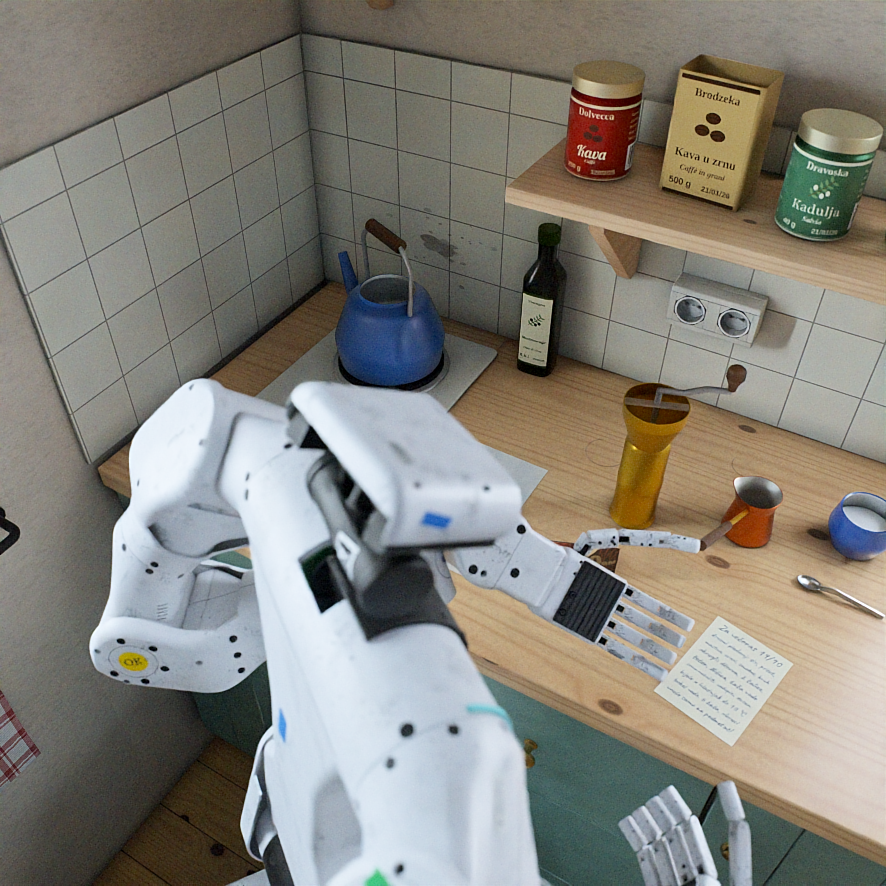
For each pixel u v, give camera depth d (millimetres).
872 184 1046
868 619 1062
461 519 466
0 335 1056
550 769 1135
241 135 1304
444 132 1319
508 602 1082
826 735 944
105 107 1074
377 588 479
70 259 1102
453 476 470
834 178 911
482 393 1394
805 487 1236
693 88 959
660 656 890
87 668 1430
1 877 1407
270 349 1482
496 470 502
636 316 1344
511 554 824
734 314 1222
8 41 927
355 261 1584
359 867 418
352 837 670
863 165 903
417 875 401
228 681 863
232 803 1792
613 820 1133
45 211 1042
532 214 1329
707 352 1317
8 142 972
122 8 1042
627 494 1138
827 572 1118
